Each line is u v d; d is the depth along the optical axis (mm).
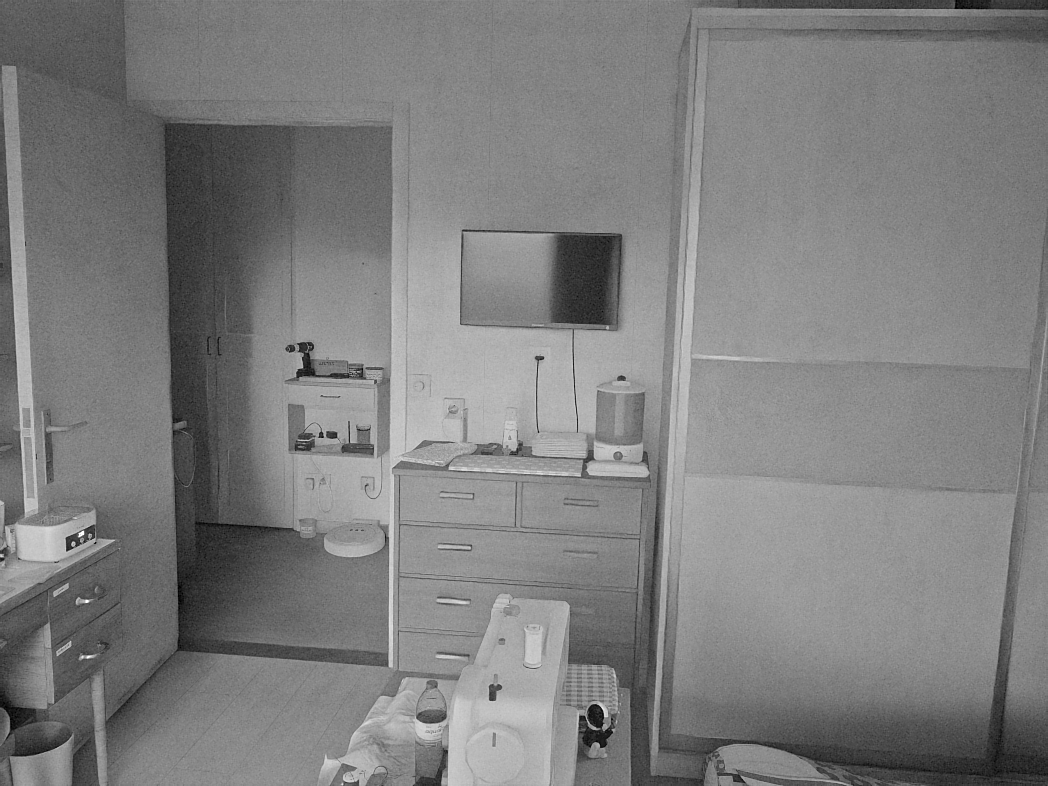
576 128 3144
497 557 2907
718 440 2652
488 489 2878
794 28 2454
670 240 3098
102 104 2848
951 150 2469
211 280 5026
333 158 4854
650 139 3122
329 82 3214
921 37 2432
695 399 2642
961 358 2544
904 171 2490
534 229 3209
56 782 2459
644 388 3031
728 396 2630
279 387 5073
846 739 2739
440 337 3302
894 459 2604
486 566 2915
